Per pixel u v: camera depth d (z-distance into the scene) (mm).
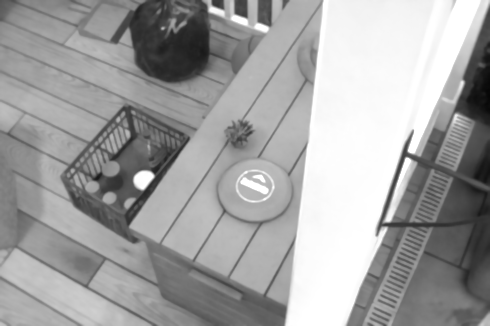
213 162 2109
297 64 2336
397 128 766
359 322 2373
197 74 3060
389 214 2329
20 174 2762
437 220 2606
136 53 2888
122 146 2798
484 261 2147
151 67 2917
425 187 2696
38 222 2628
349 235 1012
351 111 785
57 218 2637
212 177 2074
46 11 3327
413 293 2432
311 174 934
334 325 1320
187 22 2778
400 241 2559
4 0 3390
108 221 2621
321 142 863
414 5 616
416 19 628
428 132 2692
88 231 2603
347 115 794
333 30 697
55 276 2493
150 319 2393
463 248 2532
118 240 2579
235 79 2300
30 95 3007
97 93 3006
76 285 2471
